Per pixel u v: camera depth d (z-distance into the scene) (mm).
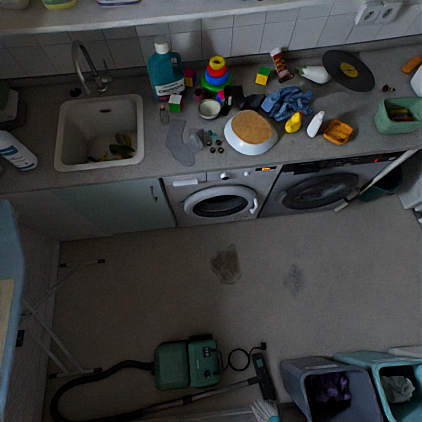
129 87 1365
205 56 1340
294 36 1295
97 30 1169
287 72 1312
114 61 1312
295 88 1251
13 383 1418
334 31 1297
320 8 1190
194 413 1579
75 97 1350
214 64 1211
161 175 1176
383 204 2043
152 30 1193
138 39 1227
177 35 1226
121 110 1392
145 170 1179
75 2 930
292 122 1197
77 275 1908
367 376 1206
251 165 1180
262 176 1366
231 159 1187
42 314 1711
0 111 1194
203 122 1268
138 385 1644
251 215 1928
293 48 1354
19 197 1294
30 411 1525
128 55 1290
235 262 1909
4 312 991
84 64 1310
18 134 1273
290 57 1393
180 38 1240
